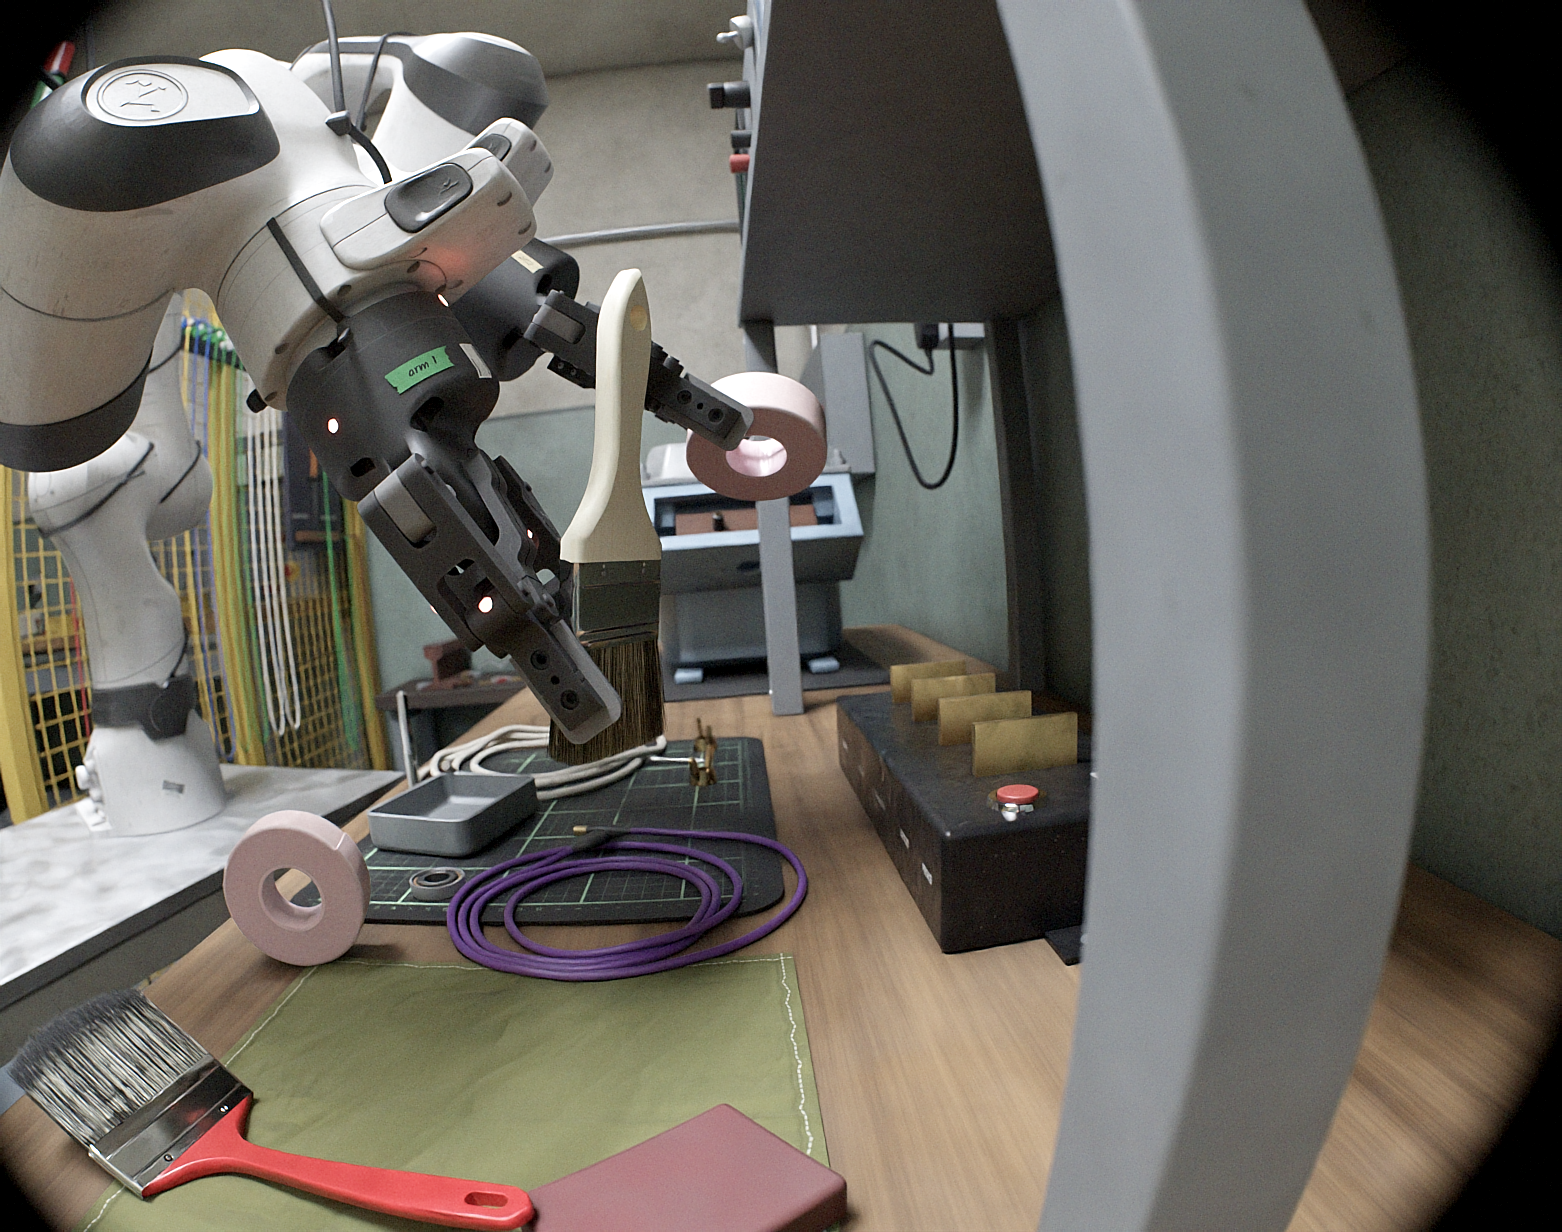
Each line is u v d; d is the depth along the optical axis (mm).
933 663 549
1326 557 58
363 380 244
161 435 626
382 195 239
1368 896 62
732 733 744
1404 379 56
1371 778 60
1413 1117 137
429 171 238
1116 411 75
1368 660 59
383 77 399
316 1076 225
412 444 247
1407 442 57
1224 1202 67
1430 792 281
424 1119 209
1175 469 65
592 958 317
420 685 2319
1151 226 60
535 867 418
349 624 2522
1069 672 763
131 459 568
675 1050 255
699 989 297
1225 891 61
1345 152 53
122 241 179
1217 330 56
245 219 226
